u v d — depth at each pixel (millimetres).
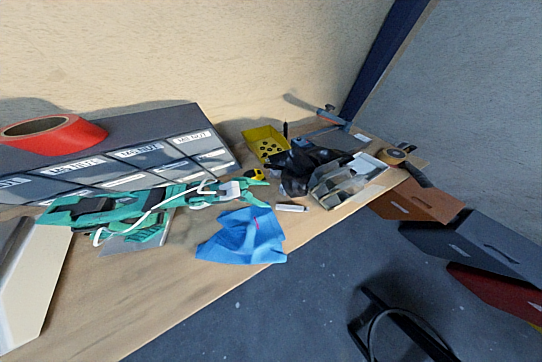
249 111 546
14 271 255
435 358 443
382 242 1053
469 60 543
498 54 489
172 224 382
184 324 763
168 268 313
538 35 421
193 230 371
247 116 562
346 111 805
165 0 250
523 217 665
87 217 178
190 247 343
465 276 830
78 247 342
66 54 249
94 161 247
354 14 421
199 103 430
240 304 818
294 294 849
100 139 258
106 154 250
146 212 202
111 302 275
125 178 310
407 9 417
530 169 571
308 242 1051
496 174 657
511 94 511
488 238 675
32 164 218
